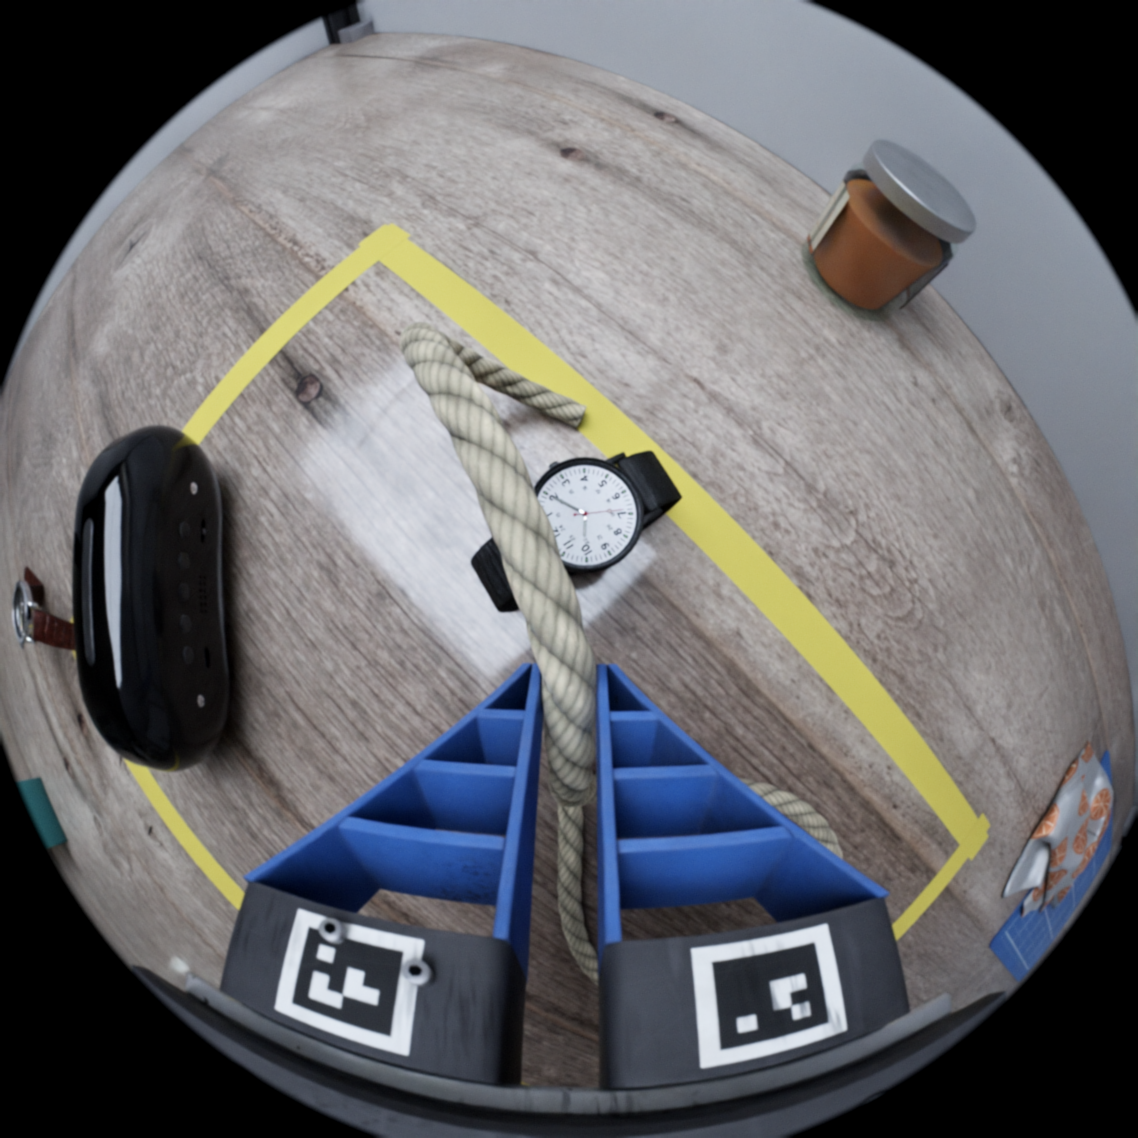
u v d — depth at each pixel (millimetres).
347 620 213
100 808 186
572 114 252
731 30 156
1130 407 136
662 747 91
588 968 190
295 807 201
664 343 232
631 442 226
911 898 209
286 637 210
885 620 224
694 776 76
